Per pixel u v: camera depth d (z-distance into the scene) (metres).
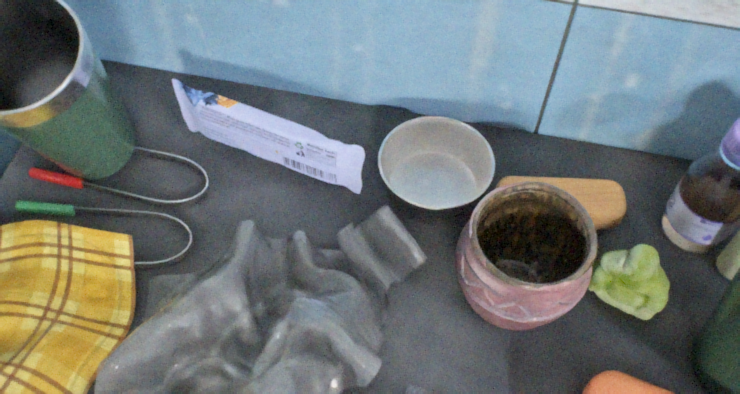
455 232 0.601
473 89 0.631
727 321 0.478
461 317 0.562
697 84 0.577
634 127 0.629
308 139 0.581
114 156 0.600
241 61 0.662
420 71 0.627
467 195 0.620
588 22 0.551
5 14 0.519
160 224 0.601
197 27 0.639
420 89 0.644
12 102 0.564
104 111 0.547
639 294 0.547
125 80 0.682
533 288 0.474
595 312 0.566
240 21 0.623
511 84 0.618
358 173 0.595
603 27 0.552
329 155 0.580
